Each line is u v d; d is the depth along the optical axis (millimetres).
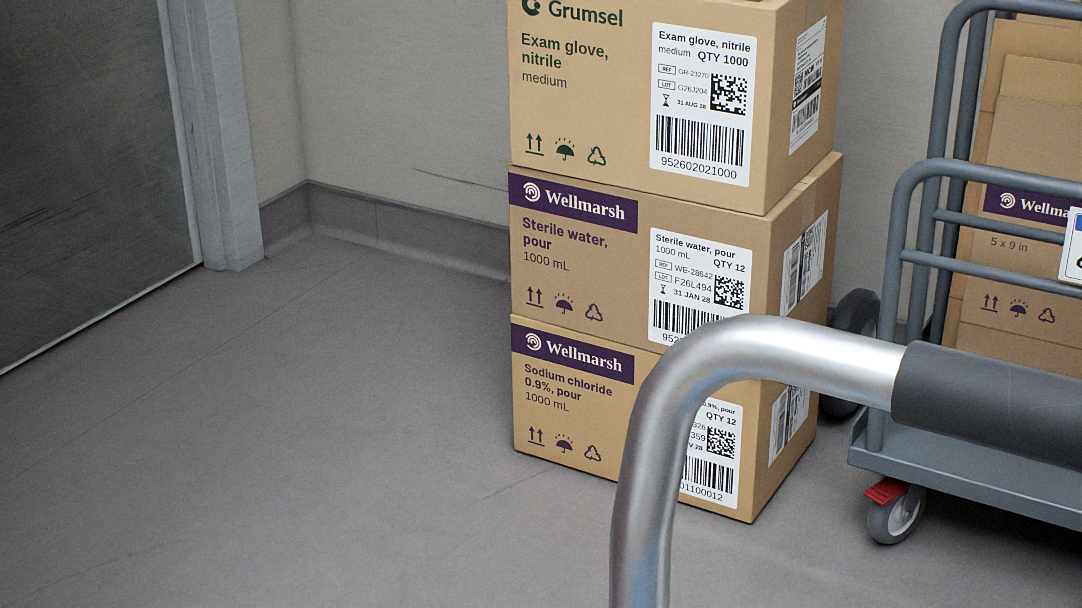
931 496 2013
